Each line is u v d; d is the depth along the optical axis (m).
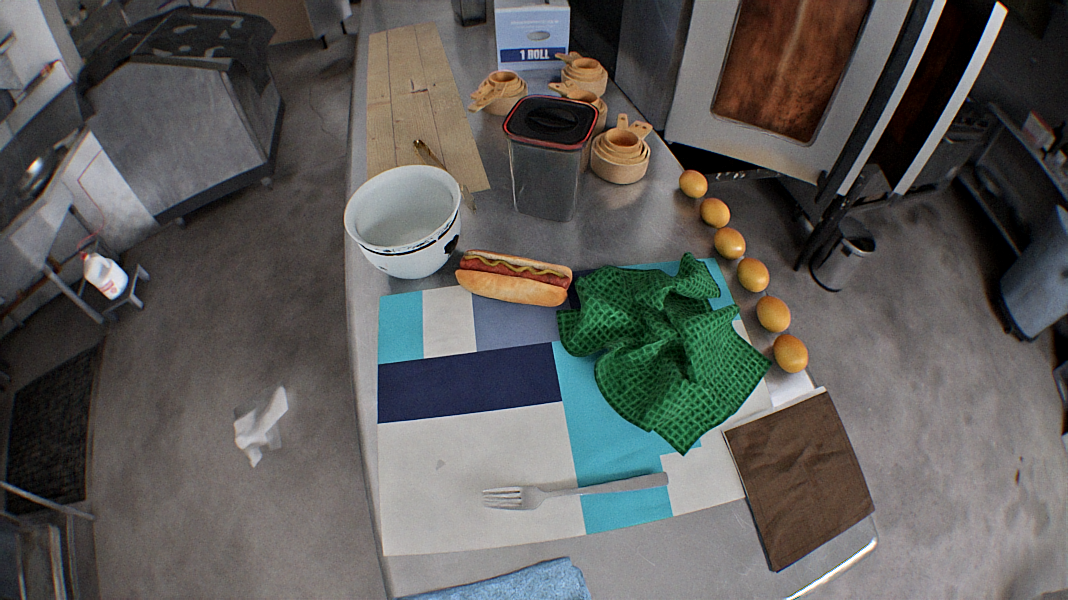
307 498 1.289
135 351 1.563
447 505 0.456
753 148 0.838
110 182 1.526
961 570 1.012
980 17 0.374
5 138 0.832
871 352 1.534
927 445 1.310
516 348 0.550
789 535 0.422
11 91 0.694
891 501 1.218
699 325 0.502
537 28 0.815
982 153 1.872
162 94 1.252
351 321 0.576
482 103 0.743
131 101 1.177
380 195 0.577
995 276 1.788
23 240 0.976
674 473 0.470
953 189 2.209
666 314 0.539
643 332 0.553
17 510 1.039
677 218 0.664
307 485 1.312
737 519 0.441
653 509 0.451
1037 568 0.871
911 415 1.382
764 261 1.764
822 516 0.429
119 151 1.321
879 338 1.567
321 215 1.924
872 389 1.451
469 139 0.767
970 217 2.062
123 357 1.546
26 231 0.996
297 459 1.355
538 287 0.542
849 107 0.651
